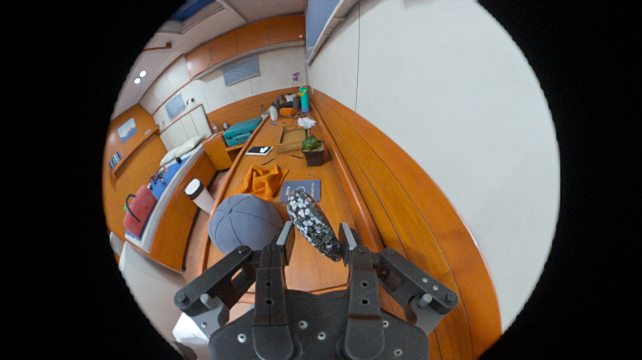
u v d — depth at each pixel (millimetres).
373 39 102
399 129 129
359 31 117
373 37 100
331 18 129
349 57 187
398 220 159
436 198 91
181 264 492
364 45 127
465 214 61
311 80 955
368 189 251
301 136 654
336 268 230
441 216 85
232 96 1209
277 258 59
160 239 344
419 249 115
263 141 654
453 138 65
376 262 66
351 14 104
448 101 58
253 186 358
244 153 567
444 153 77
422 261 108
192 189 819
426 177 102
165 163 926
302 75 1329
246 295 155
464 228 59
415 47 59
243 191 340
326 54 330
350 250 79
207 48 455
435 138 83
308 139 407
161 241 349
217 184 1449
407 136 119
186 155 1032
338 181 416
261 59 1001
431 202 98
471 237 51
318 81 602
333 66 296
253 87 1244
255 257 60
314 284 205
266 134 727
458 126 58
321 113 692
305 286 200
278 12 484
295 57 1118
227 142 1306
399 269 53
